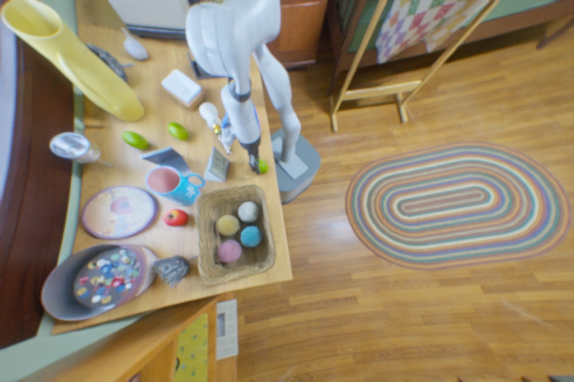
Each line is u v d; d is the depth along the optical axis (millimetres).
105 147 641
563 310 1317
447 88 1756
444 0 948
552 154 1604
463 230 1417
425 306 1270
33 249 496
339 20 1499
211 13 289
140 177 621
